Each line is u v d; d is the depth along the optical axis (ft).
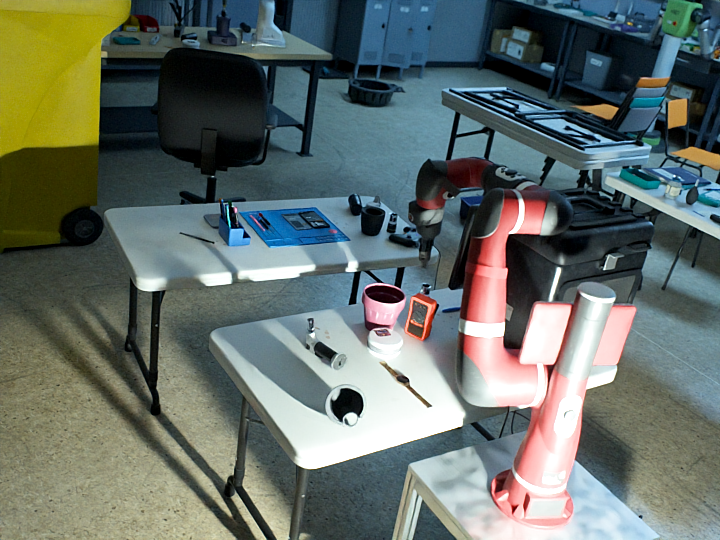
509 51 31.277
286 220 10.738
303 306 12.887
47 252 13.253
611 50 29.270
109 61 16.007
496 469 6.961
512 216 6.014
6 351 10.644
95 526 8.195
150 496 8.680
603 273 7.663
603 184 20.968
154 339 9.614
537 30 30.901
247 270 9.311
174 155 13.754
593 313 5.748
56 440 9.251
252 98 12.874
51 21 11.821
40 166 12.759
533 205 6.080
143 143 18.642
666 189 12.782
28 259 12.950
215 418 10.029
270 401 7.129
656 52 27.735
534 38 30.637
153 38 17.112
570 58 30.887
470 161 7.339
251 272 9.323
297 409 7.083
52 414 9.647
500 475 6.845
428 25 28.042
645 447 10.809
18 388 9.992
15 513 8.194
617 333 6.097
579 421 6.328
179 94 12.798
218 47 17.458
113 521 8.289
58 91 12.383
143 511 8.472
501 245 6.018
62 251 13.360
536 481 6.335
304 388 7.381
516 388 6.160
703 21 22.824
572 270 7.378
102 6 12.050
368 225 10.597
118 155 17.713
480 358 6.106
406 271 14.591
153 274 8.894
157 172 17.148
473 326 6.101
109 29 12.304
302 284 13.554
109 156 17.579
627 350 13.149
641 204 19.958
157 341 9.649
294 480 9.234
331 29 28.003
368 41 26.995
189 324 11.905
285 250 9.932
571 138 14.511
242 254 9.659
